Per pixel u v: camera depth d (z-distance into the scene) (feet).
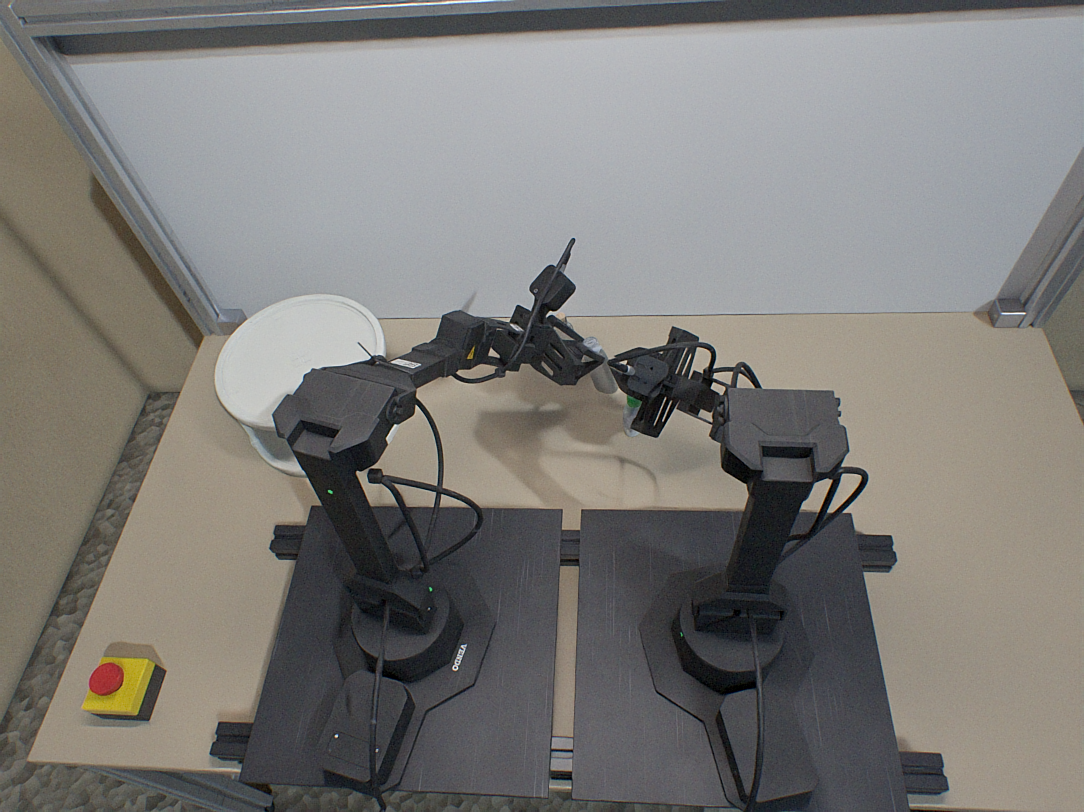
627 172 3.628
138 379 7.300
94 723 3.317
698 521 3.481
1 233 5.675
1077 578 3.337
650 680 3.085
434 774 2.944
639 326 4.401
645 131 3.439
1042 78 3.126
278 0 2.914
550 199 3.788
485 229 3.974
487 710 3.068
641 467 3.848
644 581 3.333
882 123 3.337
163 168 3.768
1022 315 4.090
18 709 5.737
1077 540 3.438
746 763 2.717
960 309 4.253
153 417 7.296
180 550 3.785
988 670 3.144
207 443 4.161
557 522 3.536
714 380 3.118
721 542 3.411
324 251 4.171
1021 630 3.227
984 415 3.862
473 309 4.489
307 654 3.264
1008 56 3.059
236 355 3.889
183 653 3.471
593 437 3.978
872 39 3.035
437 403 4.193
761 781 2.679
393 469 3.963
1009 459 3.705
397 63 3.238
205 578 3.683
